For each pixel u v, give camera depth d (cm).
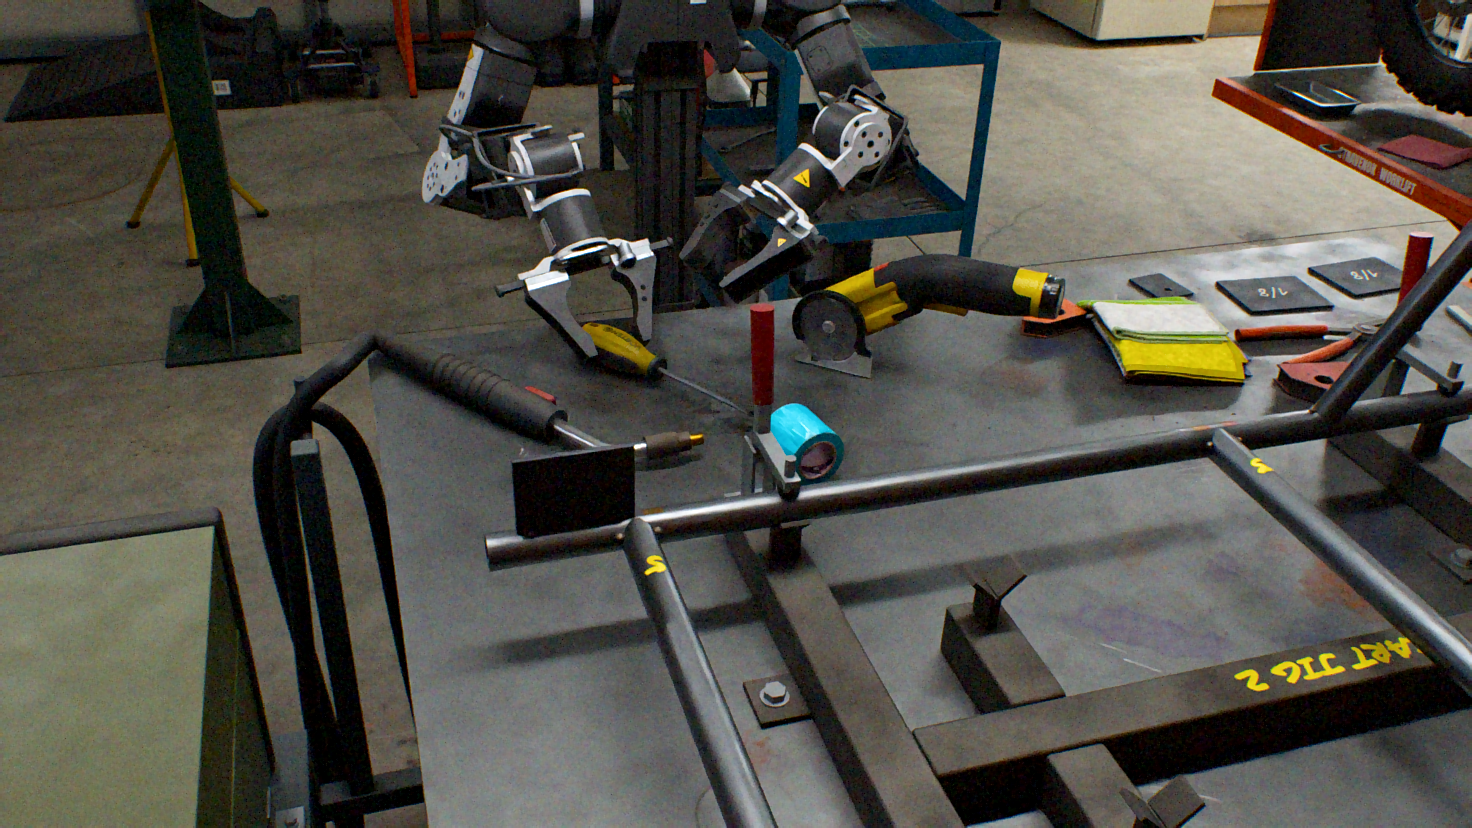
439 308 326.2
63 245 350.5
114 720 92.2
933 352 127.7
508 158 123.9
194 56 273.5
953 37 258.4
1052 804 76.9
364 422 279.4
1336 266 147.8
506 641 89.7
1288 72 356.3
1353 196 414.0
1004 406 119.2
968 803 77.4
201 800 87.7
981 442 113.8
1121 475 110.0
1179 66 533.7
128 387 288.5
